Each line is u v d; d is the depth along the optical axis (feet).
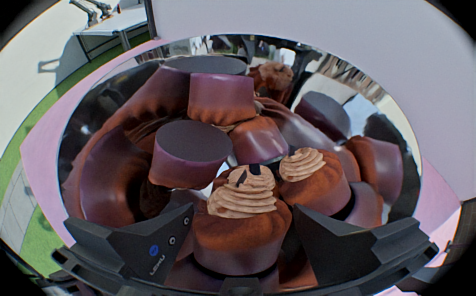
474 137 0.395
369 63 0.860
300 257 0.399
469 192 0.533
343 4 0.553
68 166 0.340
